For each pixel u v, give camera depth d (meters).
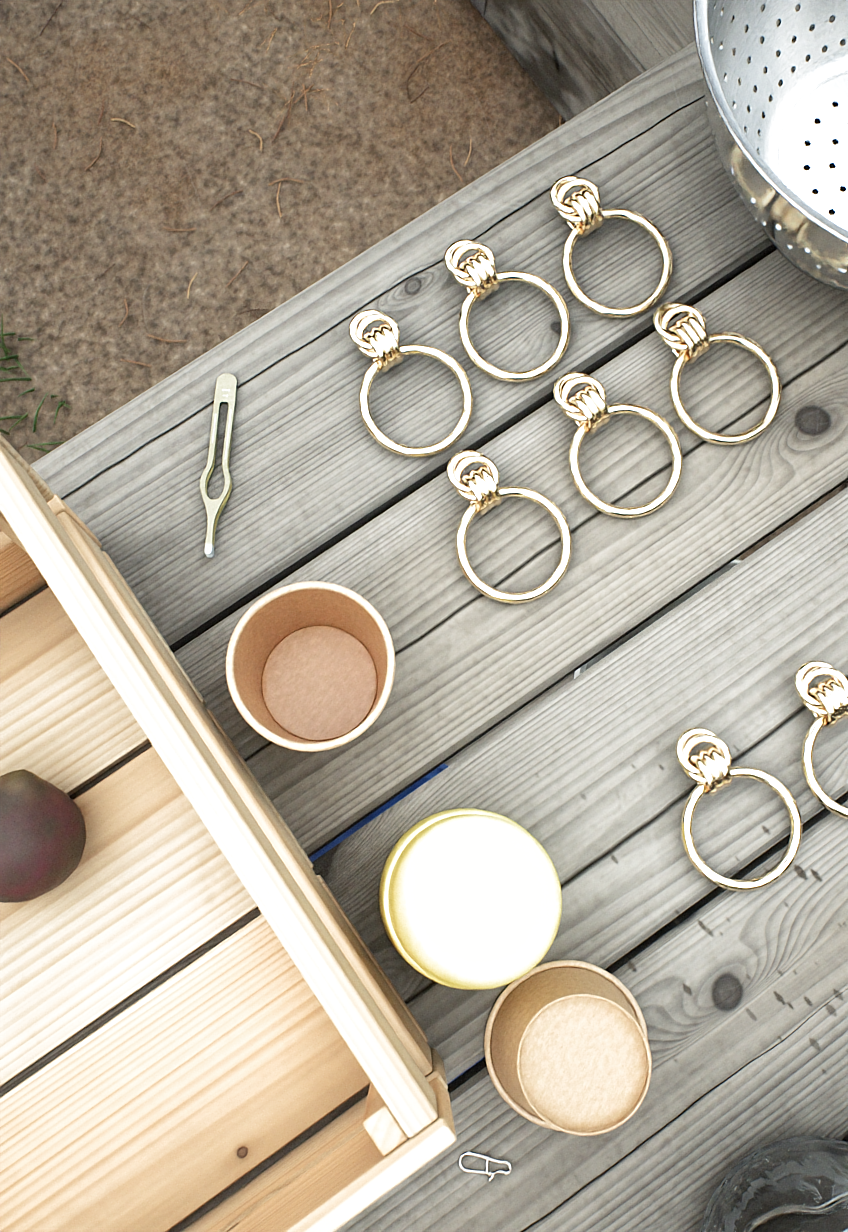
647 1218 0.531
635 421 0.600
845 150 0.605
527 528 0.590
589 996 0.493
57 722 0.562
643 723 0.572
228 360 0.606
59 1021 0.537
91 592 0.419
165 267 1.454
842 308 0.612
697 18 0.502
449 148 1.483
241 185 1.474
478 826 0.456
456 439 0.594
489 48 1.509
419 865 0.452
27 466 0.473
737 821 0.563
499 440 0.598
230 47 1.509
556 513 0.582
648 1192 0.533
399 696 0.575
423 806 0.564
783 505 0.592
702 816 0.564
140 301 1.445
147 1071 0.533
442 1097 0.428
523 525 0.590
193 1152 0.527
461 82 1.500
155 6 1.519
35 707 0.563
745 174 0.516
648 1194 0.533
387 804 1.061
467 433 0.599
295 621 0.563
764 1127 0.538
